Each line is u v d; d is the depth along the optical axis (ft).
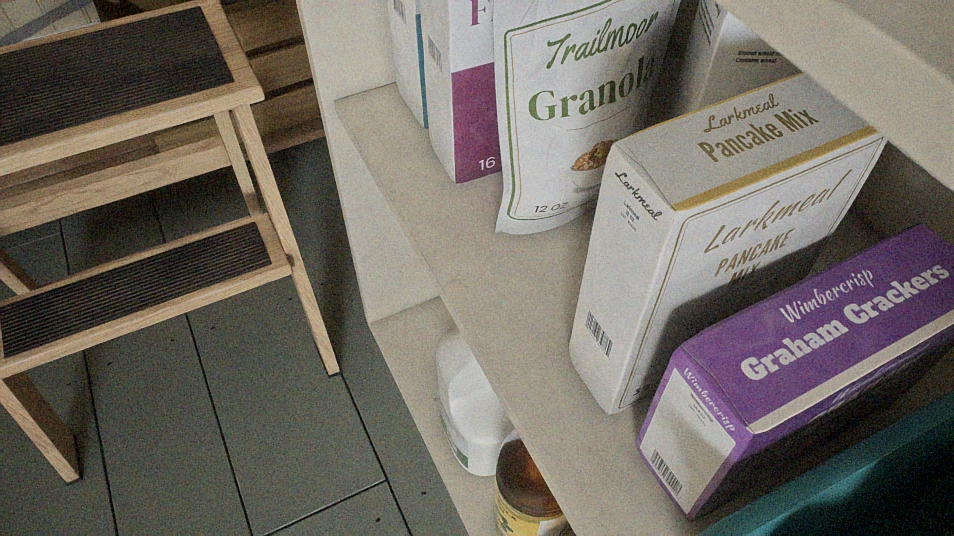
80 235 4.126
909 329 1.279
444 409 2.772
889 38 0.453
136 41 2.636
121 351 3.650
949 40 0.451
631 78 1.722
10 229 3.009
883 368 1.264
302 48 3.899
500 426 2.665
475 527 2.790
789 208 1.264
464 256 1.942
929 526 1.491
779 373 1.222
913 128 0.459
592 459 1.587
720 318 1.506
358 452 3.323
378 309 3.326
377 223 2.887
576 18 1.541
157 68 2.538
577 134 1.730
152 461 3.290
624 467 1.577
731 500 1.527
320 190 4.362
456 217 2.029
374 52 2.284
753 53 1.538
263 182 2.828
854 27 0.472
